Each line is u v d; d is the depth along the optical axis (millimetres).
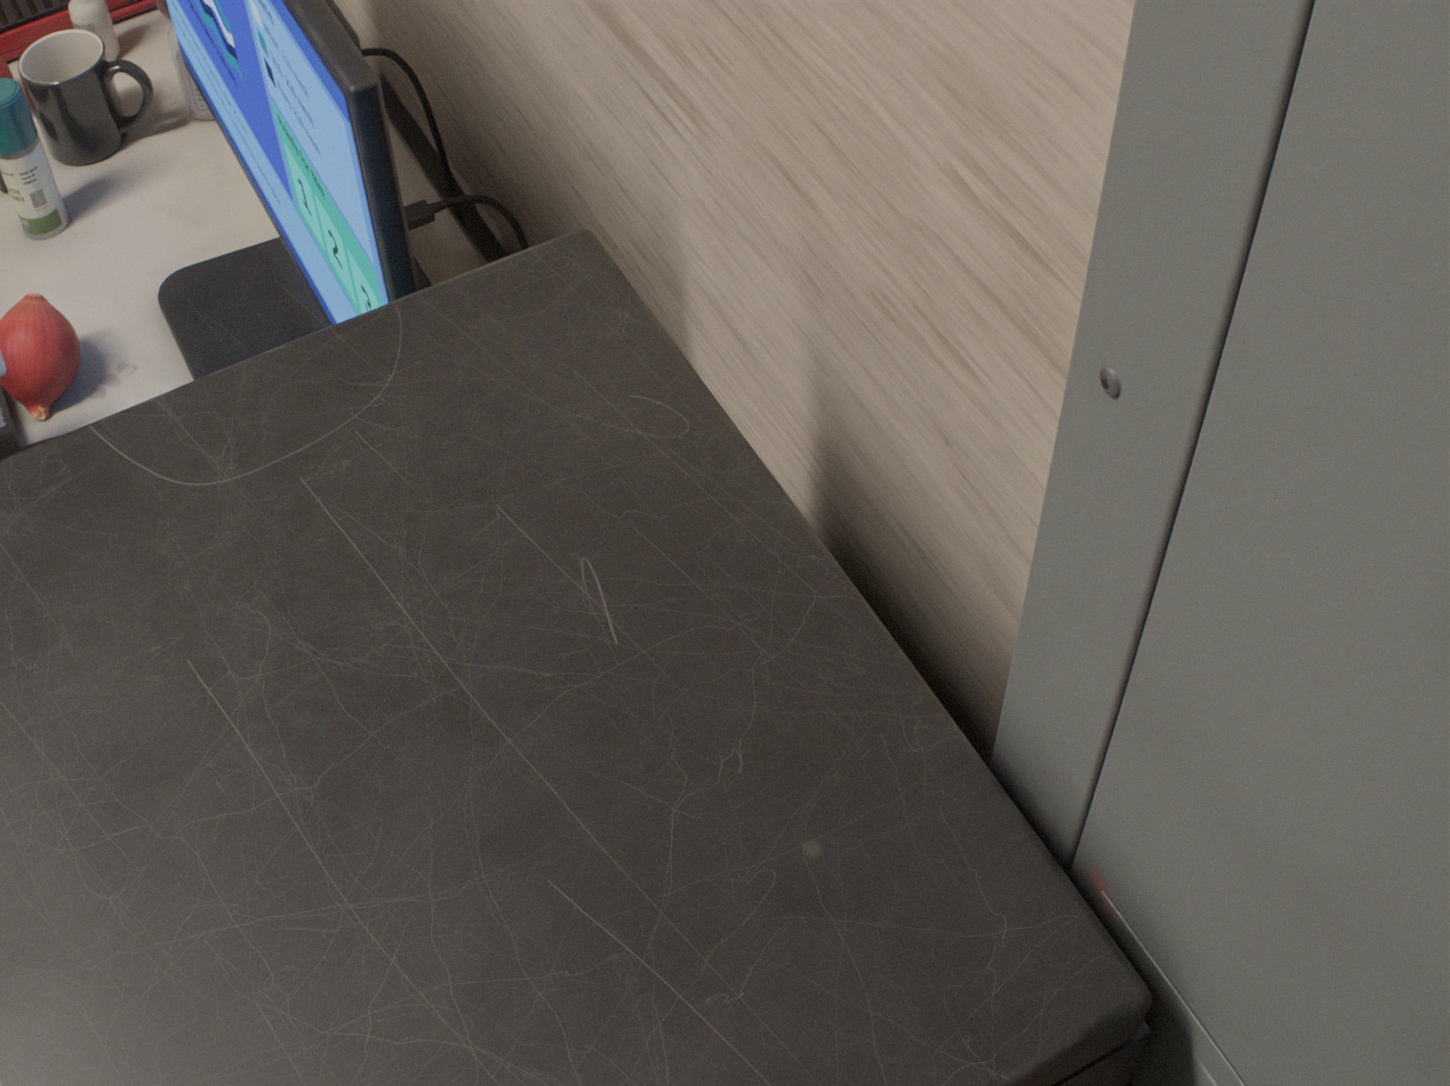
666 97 1005
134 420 772
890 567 986
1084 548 557
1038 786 664
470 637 699
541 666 690
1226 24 391
